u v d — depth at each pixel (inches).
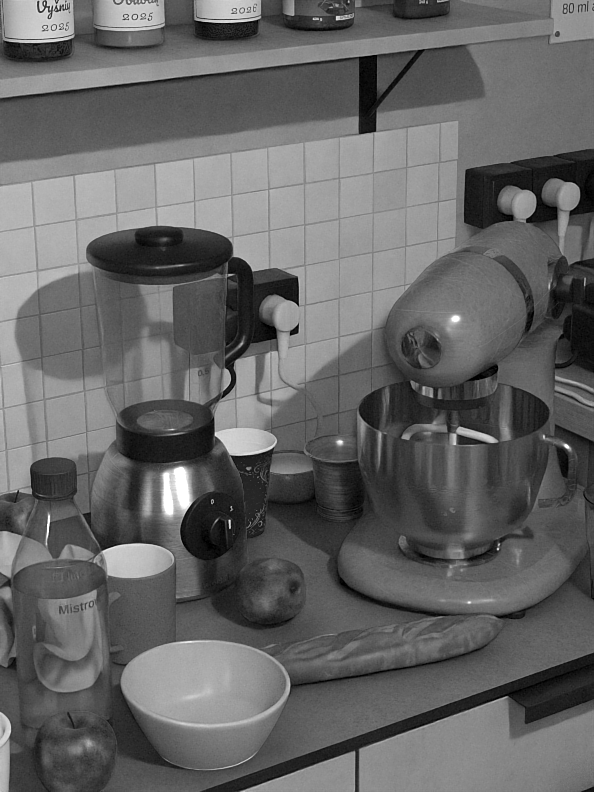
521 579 72.41
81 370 79.63
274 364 85.40
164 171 79.03
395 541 75.67
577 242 94.43
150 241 70.08
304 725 64.35
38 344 78.06
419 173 86.93
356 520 81.17
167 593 68.03
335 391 87.94
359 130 84.42
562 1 88.93
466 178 88.82
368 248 86.51
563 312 95.34
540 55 89.37
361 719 64.72
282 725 64.35
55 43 68.57
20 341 77.52
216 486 72.68
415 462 70.11
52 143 75.98
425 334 68.18
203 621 71.95
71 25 69.02
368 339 88.13
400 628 68.28
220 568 73.36
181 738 60.20
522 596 71.78
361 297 87.17
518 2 87.64
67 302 78.25
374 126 84.76
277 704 61.14
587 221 94.40
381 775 65.13
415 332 68.34
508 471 70.35
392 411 76.43
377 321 88.13
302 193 83.45
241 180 81.39
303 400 87.01
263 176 81.99
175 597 68.90
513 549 74.88
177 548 72.19
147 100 77.90
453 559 73.61
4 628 68.58
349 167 84.50
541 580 72.69
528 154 90.80
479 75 87.60
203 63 69.80
